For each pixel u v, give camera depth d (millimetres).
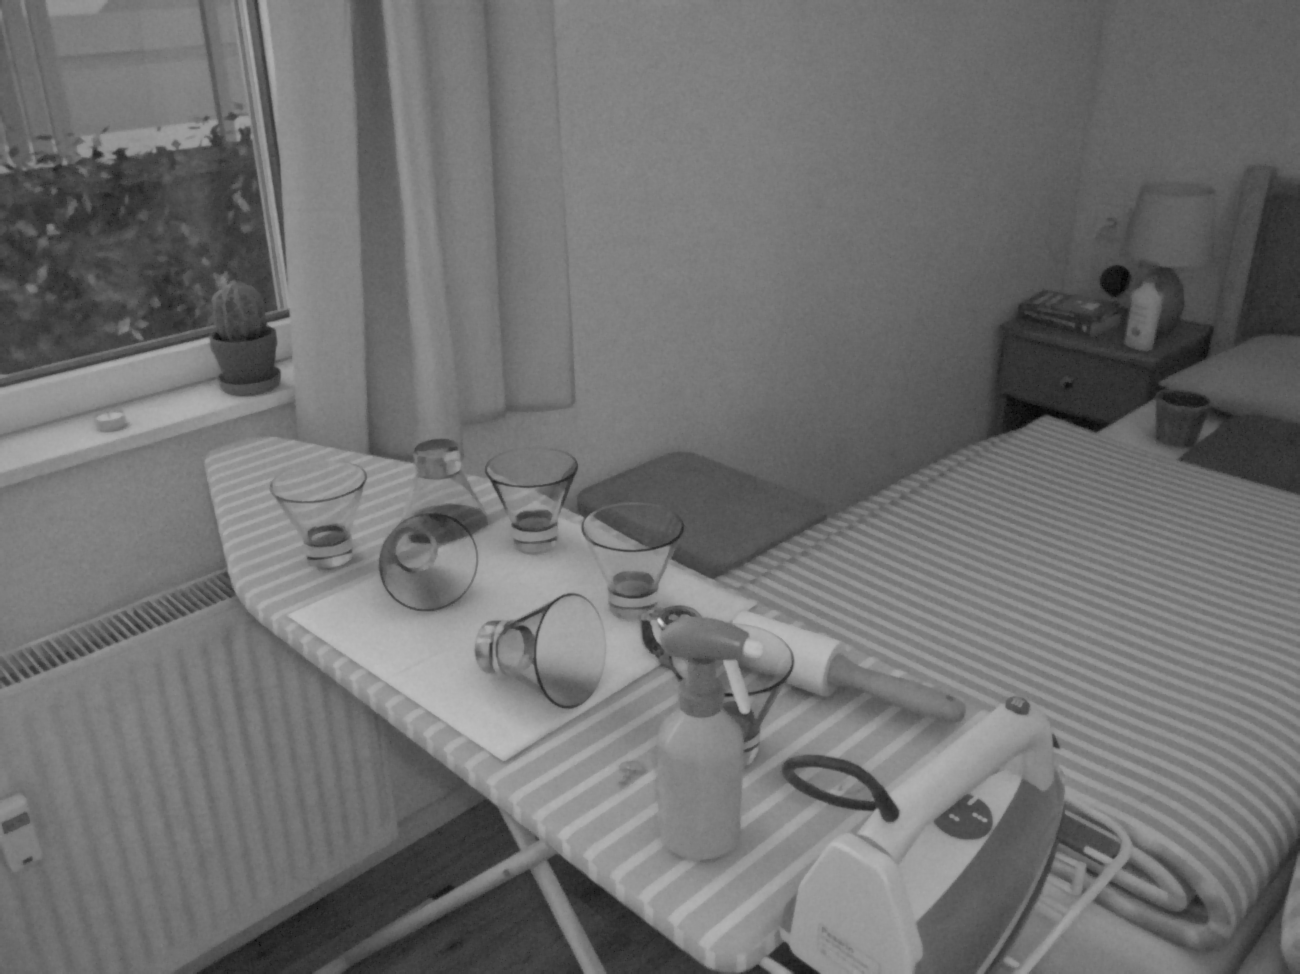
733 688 826
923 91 2588
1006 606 1689
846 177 2484
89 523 1549
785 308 2471
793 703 1055
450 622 1181
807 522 2016
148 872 1629
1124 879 1299
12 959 1527
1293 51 2771
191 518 1651
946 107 2670
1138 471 2084
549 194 1723
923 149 2655
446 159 1617
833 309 2595
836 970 773
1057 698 1488
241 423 1661
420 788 2133
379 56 1498
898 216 2665
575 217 1985
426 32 1544
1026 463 2112
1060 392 3063
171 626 1540
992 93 2788
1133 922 1314
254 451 1573
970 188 2846
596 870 880
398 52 1445
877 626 1640
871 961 744
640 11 1951
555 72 1658
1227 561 1797
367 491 1459
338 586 1250
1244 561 1796
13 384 1538
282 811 1767
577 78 1900
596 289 2070
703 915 831
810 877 762
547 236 1748
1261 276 2883
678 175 2129
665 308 2210
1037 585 1740
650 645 1119
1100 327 3027
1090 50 3059
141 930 1651
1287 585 1728
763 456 2574
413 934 1949
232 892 1747
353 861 1897
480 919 1977
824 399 2675
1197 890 1238
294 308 1589
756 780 961
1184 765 1363
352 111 1485
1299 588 1719
